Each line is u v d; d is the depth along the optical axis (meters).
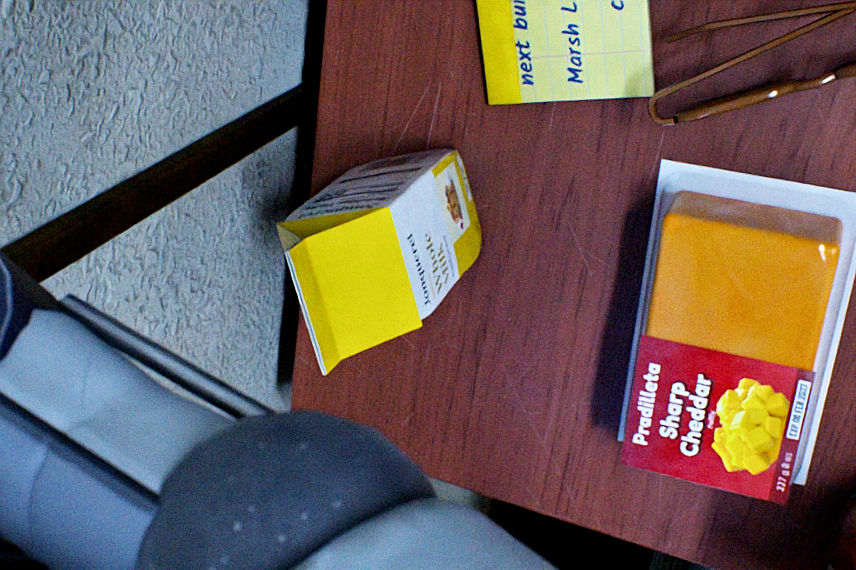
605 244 0.571
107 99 0.472
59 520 0.082
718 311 0.521
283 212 0.671
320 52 0.660
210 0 0.529
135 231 0.520
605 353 0.593
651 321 0.535
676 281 0.522
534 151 0.565
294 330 0.736
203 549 0.075
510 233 0.585
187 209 0.561
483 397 0.627
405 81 0.574
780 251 0.502
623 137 0.548
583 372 0.601
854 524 0.544
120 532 0.080
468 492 1.110
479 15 0.542
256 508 0.076
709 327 0.525
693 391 0.540
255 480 0.077
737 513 0.602
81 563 0.082
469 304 0.608
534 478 0.635
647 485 0.614
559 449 0.623
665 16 0.521
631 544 1.326
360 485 0.077
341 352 0.499
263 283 0.671
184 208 0.558
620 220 0.564
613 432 0.608
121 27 0.468
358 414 0.659
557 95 0.544
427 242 0.526
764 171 0.532
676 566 0.696
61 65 0.437
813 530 0.591
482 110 0.566
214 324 0.623
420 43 0.564
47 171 0.447
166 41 0.503
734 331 0.522
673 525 0.617
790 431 0.531
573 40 0.532
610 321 0.585
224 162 0.562
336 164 0.604
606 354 0.593
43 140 0.439
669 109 0.536
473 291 0.605
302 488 0.076
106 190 0.489
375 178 0.548
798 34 0.474
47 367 0.089
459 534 0.074
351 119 0.591
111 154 0.486
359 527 0.073
